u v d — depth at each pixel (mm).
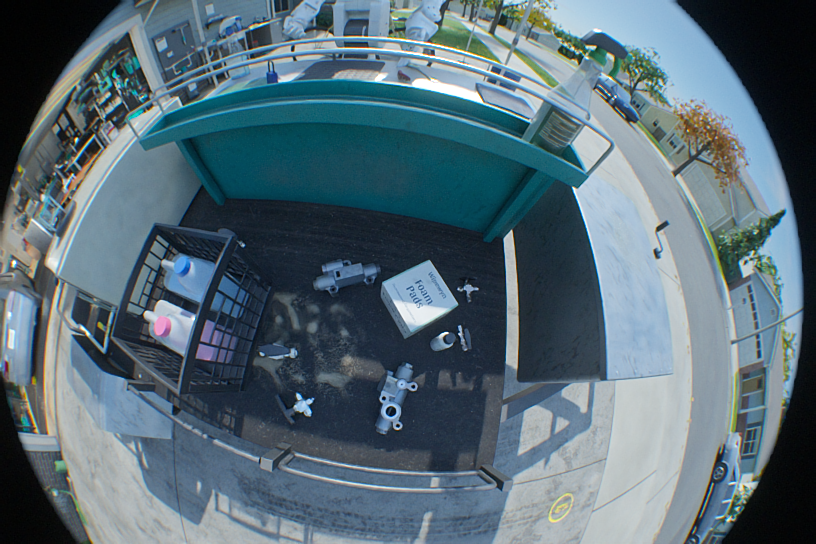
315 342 608
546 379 521
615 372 322
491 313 695
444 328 663
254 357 570
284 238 697
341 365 598
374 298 667
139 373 466
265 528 710
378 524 823
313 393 564
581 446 1039
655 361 345
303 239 703
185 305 561
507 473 972
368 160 560
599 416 1115
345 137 490
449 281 712
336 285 623
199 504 660
